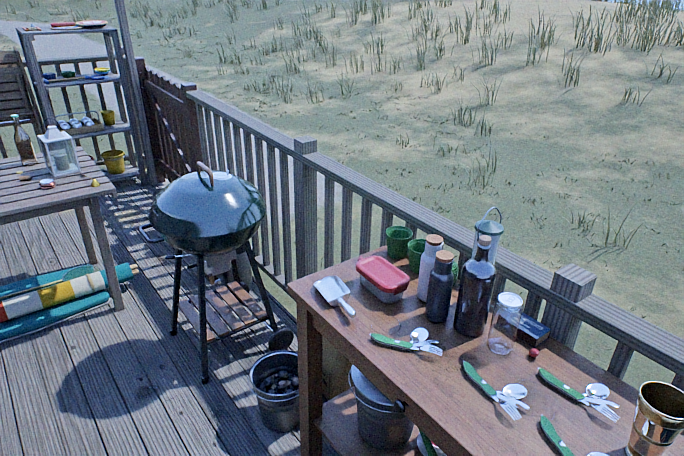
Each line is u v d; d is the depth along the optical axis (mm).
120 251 3218
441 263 1259
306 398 1669
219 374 2304
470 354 1245
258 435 2021
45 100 3476
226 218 1955
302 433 1791
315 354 1587
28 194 2276
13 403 2142
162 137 3869
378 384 1293
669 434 922
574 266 1301
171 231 1941
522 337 1293
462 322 1289
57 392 2197
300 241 2372
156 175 4135
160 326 2588
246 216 2011
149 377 2279
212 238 1942
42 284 2802
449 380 1167
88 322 2607
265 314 2372
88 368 2323
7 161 2611
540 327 1297
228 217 1960
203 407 2138
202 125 3073
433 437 1157
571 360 1238
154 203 2031
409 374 1180
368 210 1909
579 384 1169
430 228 1599
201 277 2097
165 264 3102
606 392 1141
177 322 2644
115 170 4038
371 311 1385
